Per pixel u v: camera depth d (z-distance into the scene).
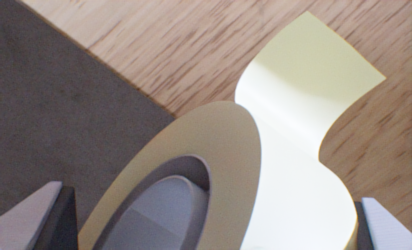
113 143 1.240
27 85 1.148
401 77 0.260
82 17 0.228
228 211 0.089
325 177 0.100
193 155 0.107
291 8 0.237
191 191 0.100
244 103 0.108
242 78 0.110
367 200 0.102
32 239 0.090
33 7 0.224
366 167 0.284
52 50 1.118
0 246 0.088
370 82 0.113
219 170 0.097
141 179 0.119
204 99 0.254
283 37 0.108
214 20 0.236
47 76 1.144
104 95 1.180
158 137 0.124
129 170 0.126
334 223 0.093
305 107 0.115
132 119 1.216
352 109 0.266
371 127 0.272
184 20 0.234
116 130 1.225
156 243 0.119
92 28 0.231
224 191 0.092
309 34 0.108
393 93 0.264
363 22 0.244
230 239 0.084
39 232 0.094
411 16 0.246
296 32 0.108
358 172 0.285
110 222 0.120
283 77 0.112
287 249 0.085
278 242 0.085
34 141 1.214
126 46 0.237
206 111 0.113
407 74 0.260
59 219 0.097
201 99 0.254
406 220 0.305
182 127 0.117
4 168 1.239
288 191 0.090
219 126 0.106
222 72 0.248
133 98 1.192
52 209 0.099
